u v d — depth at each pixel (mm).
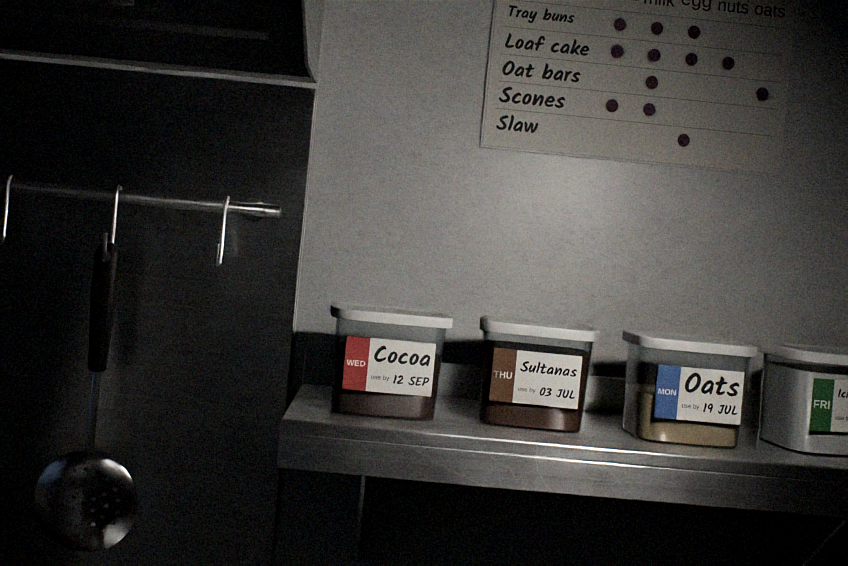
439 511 1199
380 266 1194
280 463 954
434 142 1193
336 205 1193
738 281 1201
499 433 985
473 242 1196
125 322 1187
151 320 1187
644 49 1190
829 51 1198
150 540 1191
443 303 1196
